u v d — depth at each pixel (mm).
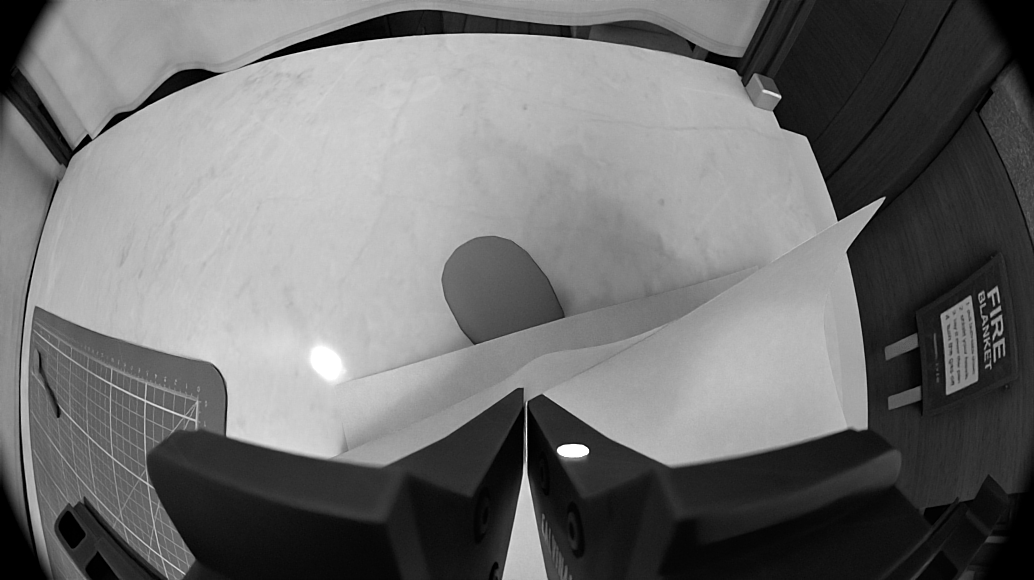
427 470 52
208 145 199
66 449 106
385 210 183
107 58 136
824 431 126
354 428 149
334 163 192
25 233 129
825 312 175
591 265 178
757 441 131
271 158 194
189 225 179
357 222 181
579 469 53
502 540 65
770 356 134
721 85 228
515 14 234
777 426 131
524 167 194
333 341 162
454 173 191
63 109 145
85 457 112
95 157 207
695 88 224
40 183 153
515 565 123
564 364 91
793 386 134
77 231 176
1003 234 152
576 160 197
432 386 151
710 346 128
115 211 182
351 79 215
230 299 165
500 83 214
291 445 145
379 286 171
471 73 217
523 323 156
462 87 213
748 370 135
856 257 614
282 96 212
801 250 81
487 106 207
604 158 198
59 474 90
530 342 152
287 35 223
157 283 165
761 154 208
